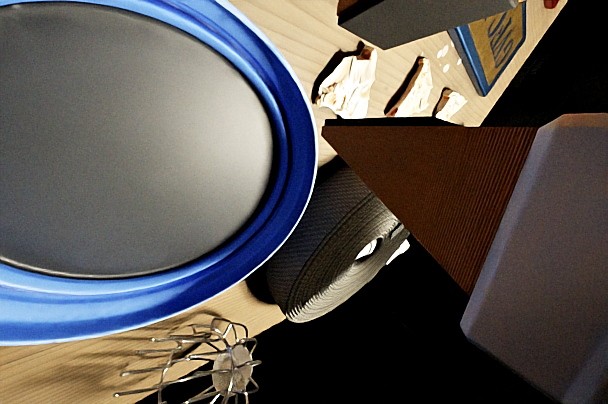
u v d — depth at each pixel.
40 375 0.152
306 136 0.142
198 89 0.108
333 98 0.158
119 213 0.117
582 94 1.304
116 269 0.137
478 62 0.252
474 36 0.213
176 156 0.117
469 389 1.920
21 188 0.090
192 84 0.105
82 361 0.167
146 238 0.136
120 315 0.134
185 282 0.165
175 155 0.117
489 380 1.803
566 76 1.284
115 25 0.081
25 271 0.106
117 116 0.094
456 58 0.240
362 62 0.152
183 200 0.135
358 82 0.160
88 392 0.191
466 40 0.211
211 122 0.120
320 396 1.741
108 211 0.113
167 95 0.101
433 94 0.255
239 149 0.139
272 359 1.987
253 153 0.148
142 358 0.210
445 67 0.236
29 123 0.081
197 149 0.122
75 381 0.175
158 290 0.154
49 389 0.164
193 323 0.228
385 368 2.270
